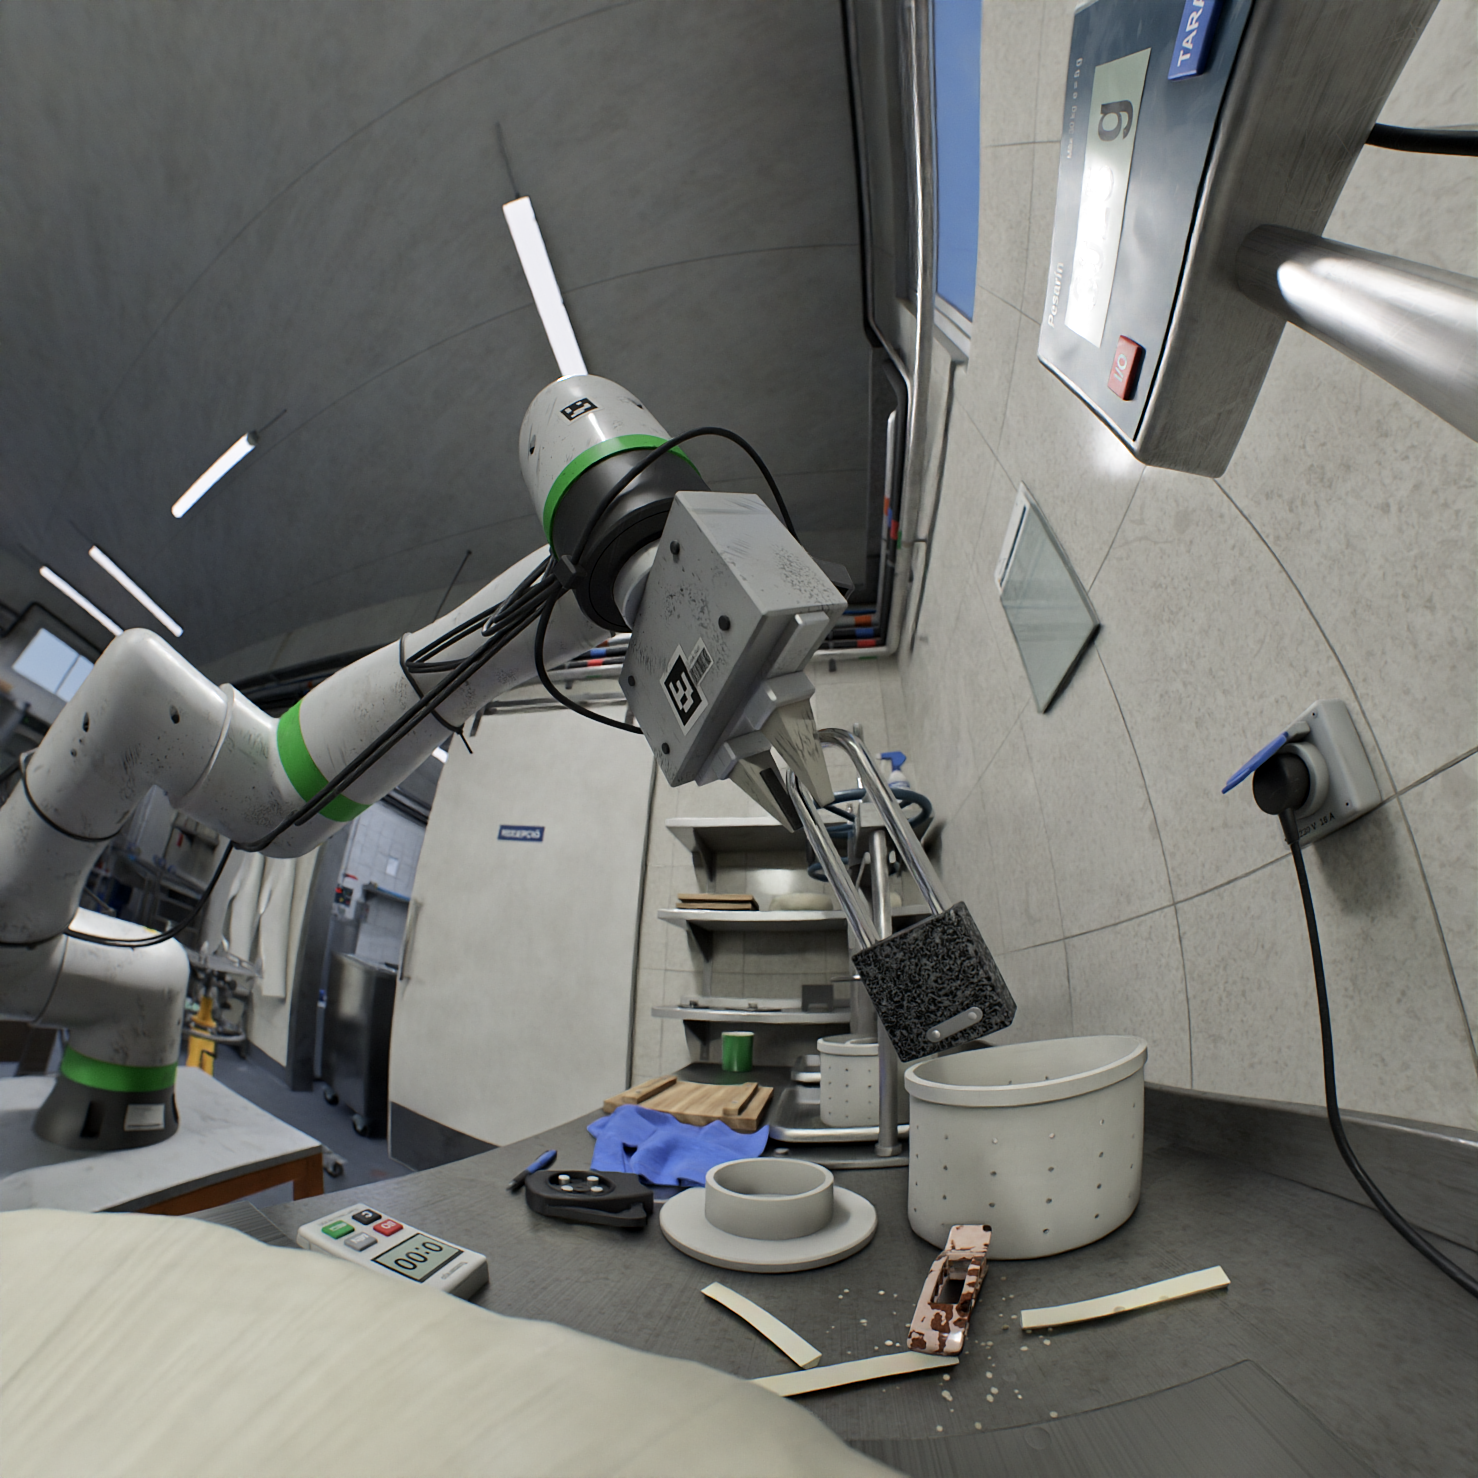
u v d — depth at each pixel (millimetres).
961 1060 394
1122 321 139
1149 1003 387
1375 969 121
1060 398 511
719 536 184
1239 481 250
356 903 3780
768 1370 98
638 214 1214
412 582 2920
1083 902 577
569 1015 1499
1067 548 587
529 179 990
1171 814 396
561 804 1944
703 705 214
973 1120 247
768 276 1485
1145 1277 103
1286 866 228
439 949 1656
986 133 362
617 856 1802
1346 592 164
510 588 360
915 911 1316
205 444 1491
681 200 1178
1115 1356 63
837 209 1211
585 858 1811
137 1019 179
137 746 159
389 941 4135
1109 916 504
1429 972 83
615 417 250
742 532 192
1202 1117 227
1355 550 149
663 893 1762
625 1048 1428
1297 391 156
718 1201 265
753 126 904
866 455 2247
